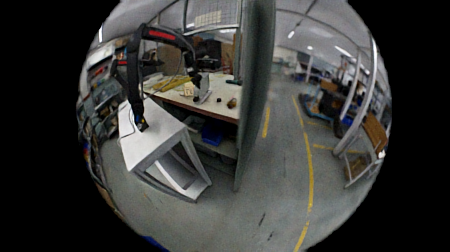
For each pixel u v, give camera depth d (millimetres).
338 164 826
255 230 396
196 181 760
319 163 978
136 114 261
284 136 1530
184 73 1103
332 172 760
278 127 1730
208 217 524
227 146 823
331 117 1708
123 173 545
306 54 5541
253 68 190
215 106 532
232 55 4487
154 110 454
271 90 3425
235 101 568
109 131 910
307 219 335
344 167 694
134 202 304
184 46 337
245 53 160
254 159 1179
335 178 647
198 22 749
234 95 662
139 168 190
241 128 256
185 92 628
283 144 1383
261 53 167
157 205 462
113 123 1063
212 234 345
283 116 2042
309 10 608
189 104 541
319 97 3451
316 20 796
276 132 1617
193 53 380
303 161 1074
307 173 897
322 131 1582
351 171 474
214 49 1642
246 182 909
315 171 886
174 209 507
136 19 532
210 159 1056
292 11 922
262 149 1318
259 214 565
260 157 1204
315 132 1574
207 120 1113
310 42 2460
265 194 766
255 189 830
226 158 909
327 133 1513
